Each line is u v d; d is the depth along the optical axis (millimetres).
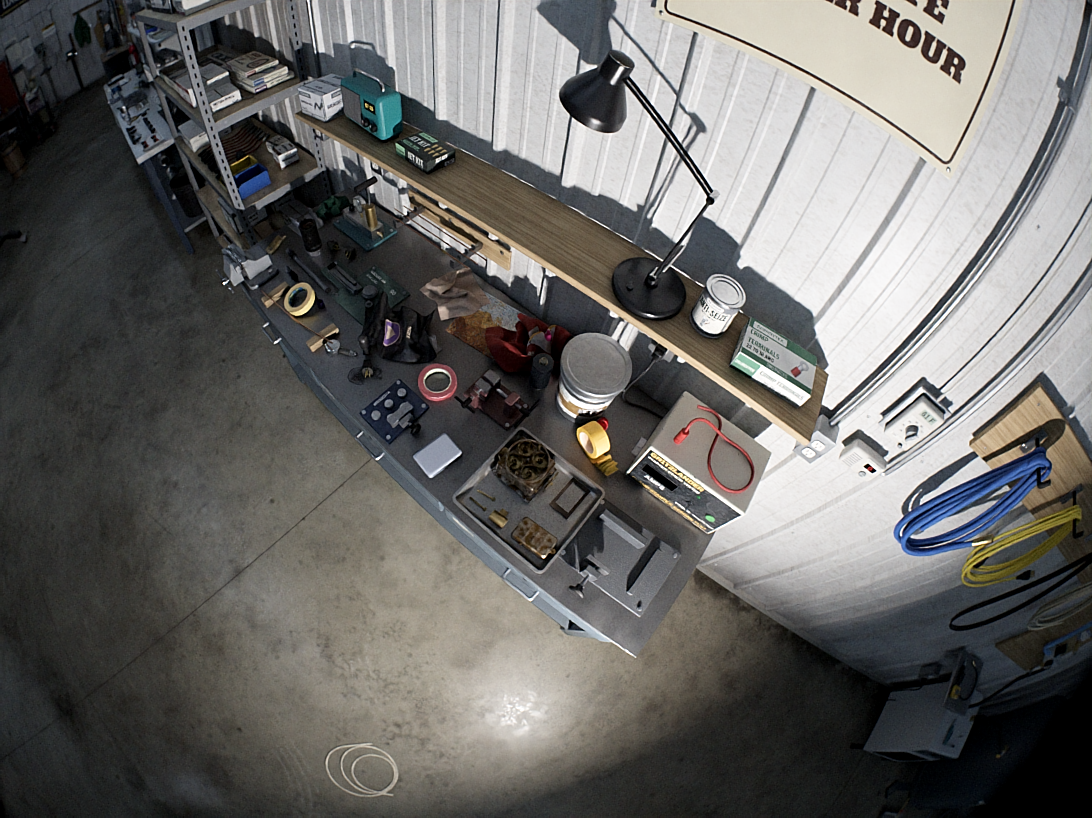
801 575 1210
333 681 1332
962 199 420
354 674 1367
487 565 1584
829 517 988
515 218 1051
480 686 1375
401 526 1831
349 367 1309
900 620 868
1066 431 273
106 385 2121
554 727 1247
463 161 1205
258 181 1784
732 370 792
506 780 1075
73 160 4055
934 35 321
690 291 923
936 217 476
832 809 577
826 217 655
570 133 959
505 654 1473
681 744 1130
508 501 1071
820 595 1160
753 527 1280
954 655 614
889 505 793
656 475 1005
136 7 3275
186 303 2587
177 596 1445
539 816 941
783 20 503
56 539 1422
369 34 1235
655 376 1250
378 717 1247
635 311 870
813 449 848
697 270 945
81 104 5564
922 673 749
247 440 2031
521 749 1179
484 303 1486
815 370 792
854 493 861
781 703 1168
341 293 1483
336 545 1744
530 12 844
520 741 1205
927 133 415
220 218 2346
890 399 698
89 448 1834
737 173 749
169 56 2834
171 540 1621
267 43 1728
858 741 851
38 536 1387
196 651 1290
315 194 2295
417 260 1609
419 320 1422
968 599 581
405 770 1086
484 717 1280
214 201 2456
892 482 763
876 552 880
